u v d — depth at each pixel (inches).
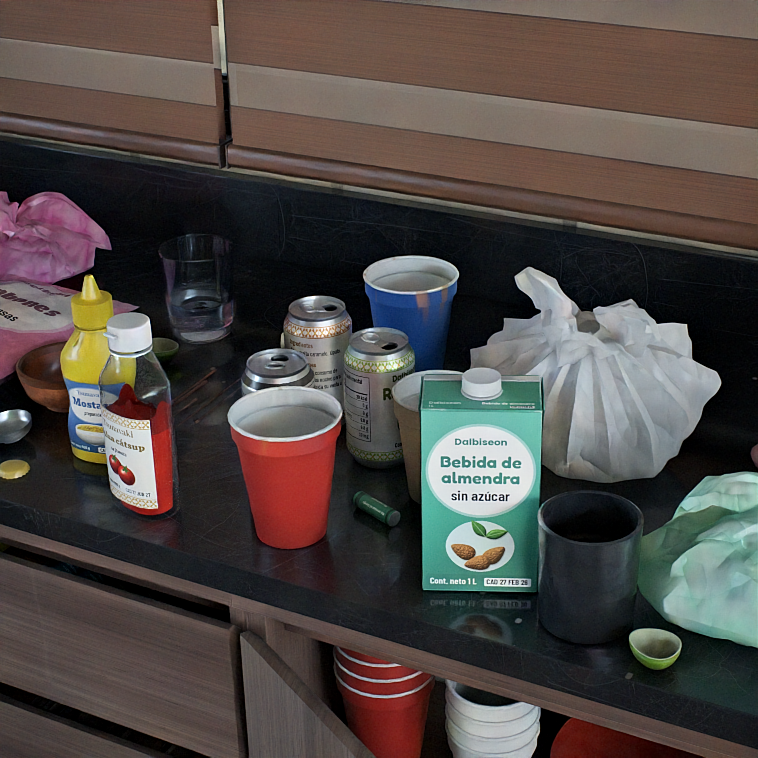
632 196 64.93
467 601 50.29
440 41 66.24
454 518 49.54
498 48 65.09
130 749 59.46
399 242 72.75
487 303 71.41
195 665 55.71
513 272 70.49
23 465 58.36
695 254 65.89
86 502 56.37
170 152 75.13
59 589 57.59
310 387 55.25
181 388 64.38
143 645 56.62
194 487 57.16
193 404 63.08
